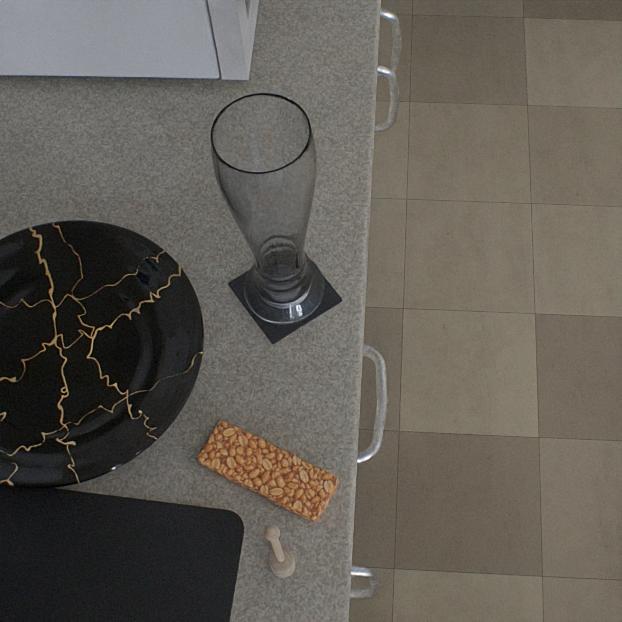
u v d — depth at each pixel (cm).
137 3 99.7
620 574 172.4
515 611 170.5
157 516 88.4
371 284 200.6
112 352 95.6
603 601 170.5
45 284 98.9
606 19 229.3
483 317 196.2
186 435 92.2
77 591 85.7
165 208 103.6
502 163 212.4
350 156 105.4
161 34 103.5
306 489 87.8
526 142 214.6
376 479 182.4
